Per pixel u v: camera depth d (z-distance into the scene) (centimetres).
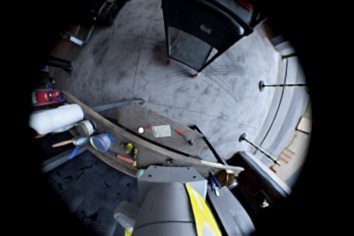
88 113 21.4
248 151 134.5
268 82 75.4
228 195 35.3
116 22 49.2
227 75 84.9
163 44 73.5
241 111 103.9
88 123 19.6
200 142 81.8
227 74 84.3
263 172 61.3
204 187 7.1
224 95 96.5
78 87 89.2
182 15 16.7
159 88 97.0
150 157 27.5
